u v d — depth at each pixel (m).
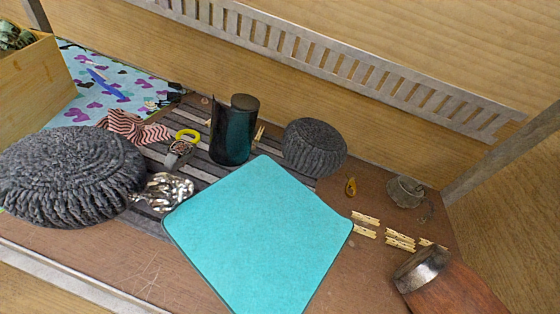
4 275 0.701
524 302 0.507
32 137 0.350
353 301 0.399
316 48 0.694
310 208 0.513
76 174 0.330
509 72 0.602
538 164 0.595
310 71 0.744
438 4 0.557
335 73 0.735
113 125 0.494
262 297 0.363
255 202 0.485
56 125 0.497
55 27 0.948
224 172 0.525
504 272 0.571
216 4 0.698
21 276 0.709
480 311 0.319
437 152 0.806
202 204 0.449
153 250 0.372
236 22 0.714
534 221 0.552
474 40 0.581
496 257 0.604
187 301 0.336
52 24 0.942
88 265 0.335
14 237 0.335
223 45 0.785
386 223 0.551
